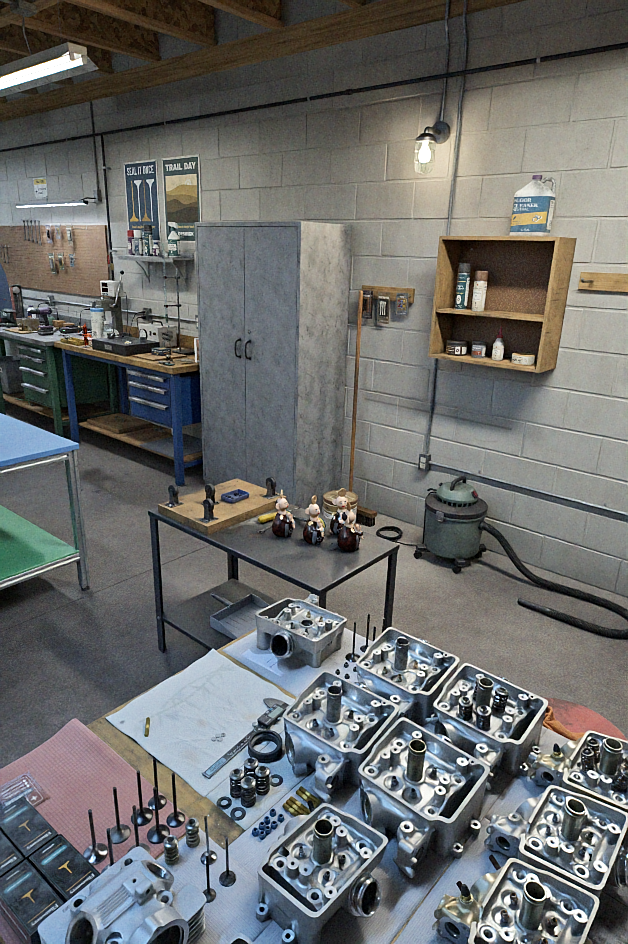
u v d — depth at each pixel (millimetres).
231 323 3983
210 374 4242
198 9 3984
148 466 4947
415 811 968
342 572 2041
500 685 1247
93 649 2694
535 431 3332
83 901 803
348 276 3841
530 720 1216
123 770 1117
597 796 1007
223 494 2514
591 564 3308
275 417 3927
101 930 759
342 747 1100
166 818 1029
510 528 3569
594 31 2721
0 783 1086
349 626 2912
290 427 3861
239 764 1141
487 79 3060
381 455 4057
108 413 5839
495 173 3144
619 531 3170
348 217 3778
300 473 3959
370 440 4081
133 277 5343
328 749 1097
